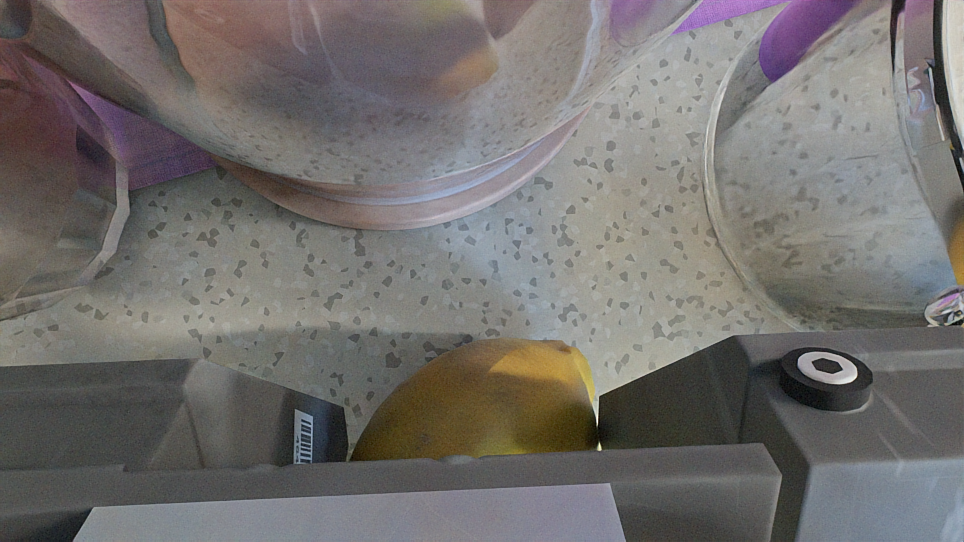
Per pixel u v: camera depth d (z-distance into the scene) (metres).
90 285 0.187
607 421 0.157
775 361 0.076
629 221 0.198
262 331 0.190
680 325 0.198
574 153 0.198
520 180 0.180
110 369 0.077
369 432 0.154
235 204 0.191
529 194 0.196
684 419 0.100
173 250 0.189
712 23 0.202
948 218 0.108
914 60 0.108
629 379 0.196
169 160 0.189
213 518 0.055
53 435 0.071
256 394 0.099
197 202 0.190
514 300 0.195
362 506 0.056
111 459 0.067
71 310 0.187
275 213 0.192
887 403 0.071
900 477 0.065
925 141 0.107
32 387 0.075
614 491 0.058
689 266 0.199
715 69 0.202
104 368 0.078
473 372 0.155
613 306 0.197
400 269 0.193
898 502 0.066
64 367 0.078
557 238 0.196
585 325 0.196
